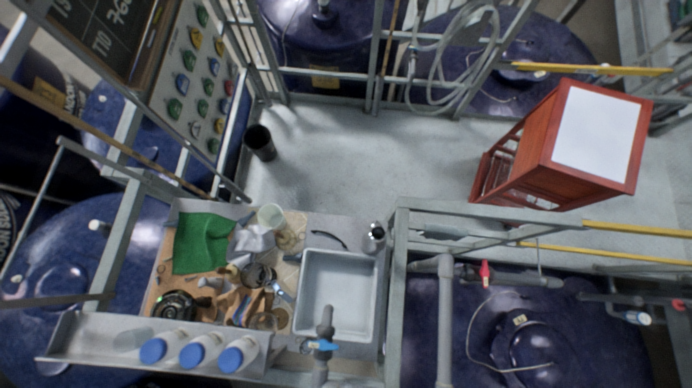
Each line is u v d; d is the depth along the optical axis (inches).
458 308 72.52
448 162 81.09
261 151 73.54
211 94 54.99
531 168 48.96
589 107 48.83
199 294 38.72
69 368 90.43
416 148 82.34
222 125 59.53
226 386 155.24
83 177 165.81
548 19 103.15
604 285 79.15
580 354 63.78
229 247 38.14
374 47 61.70
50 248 98.62
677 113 80.08
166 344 24.74
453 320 71.78
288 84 90.13
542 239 75.04
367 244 32.22
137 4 37.31
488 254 74.11
